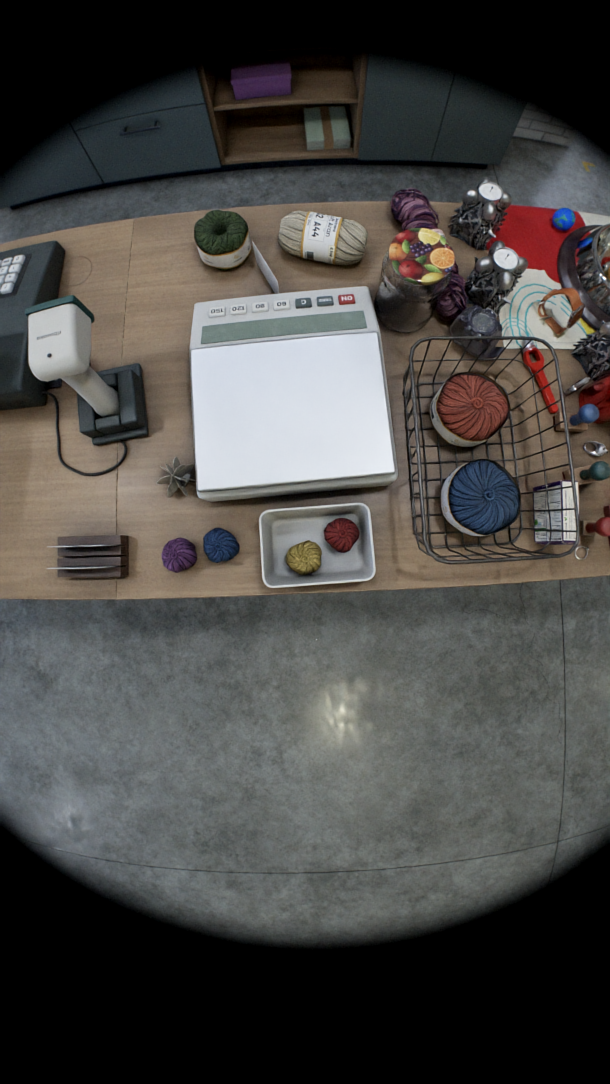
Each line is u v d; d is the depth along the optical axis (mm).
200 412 509
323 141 1526
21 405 592
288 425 506
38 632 1439
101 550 552
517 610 1435
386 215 638
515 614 1433
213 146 1463
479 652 1419
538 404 598
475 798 1355
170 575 573
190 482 588
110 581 572
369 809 1356
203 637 1434
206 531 579
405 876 1320
